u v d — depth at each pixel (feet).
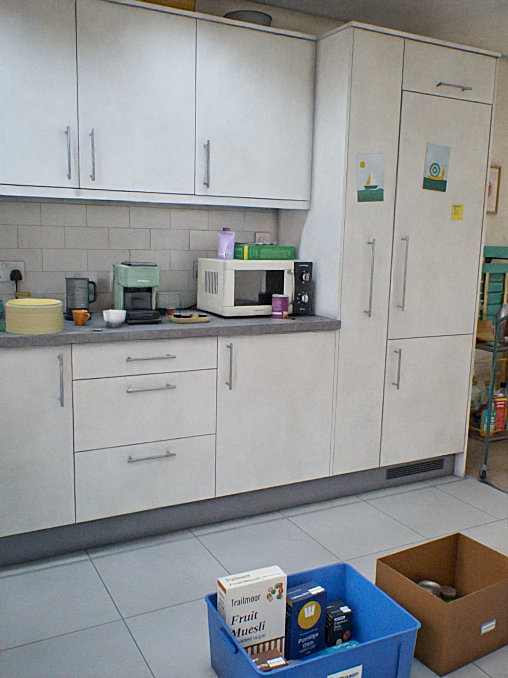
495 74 10.354
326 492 10.348
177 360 8.547
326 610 6.650
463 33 11.529
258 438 9.341
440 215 10.282
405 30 11.443
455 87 9.862
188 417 8.757
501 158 13.304
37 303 8.121
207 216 10.426
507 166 13.420
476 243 10.750
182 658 6.437
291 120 9.720
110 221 9.706
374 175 9.555
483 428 11.544
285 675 5.278
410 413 10.664
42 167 8.175
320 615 6.512
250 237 10.850
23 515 7.913
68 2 8.010
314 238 10.063
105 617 7.087
